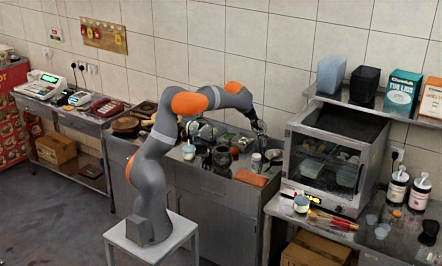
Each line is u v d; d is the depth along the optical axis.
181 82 3.351
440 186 2.608
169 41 3.251
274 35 2.780
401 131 2.597
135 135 3.242
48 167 4.139
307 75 2.772
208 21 2.999
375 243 2.339
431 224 2.362
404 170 2.540
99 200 4.024
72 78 4.030
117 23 3.455
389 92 2.360
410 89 2.288
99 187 3.878
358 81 2.387
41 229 3.687
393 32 2.397
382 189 2.746
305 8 2.603
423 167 2.616
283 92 2.914
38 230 3.677
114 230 2.541
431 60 2.352
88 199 4.035
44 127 4.611
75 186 4.201
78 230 3.682
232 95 2.465
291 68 2.811
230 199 2.867
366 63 2.544
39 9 3.883
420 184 2.426
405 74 2.331
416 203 2.538
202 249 3.232
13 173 4.373
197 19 3.040
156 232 2.443
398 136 2.619
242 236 2.949
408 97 2.310
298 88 2.843
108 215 3.848
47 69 4.175
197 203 3.055
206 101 2.341
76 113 3.576
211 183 2.901
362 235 2.390
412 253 2.279
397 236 2.386
